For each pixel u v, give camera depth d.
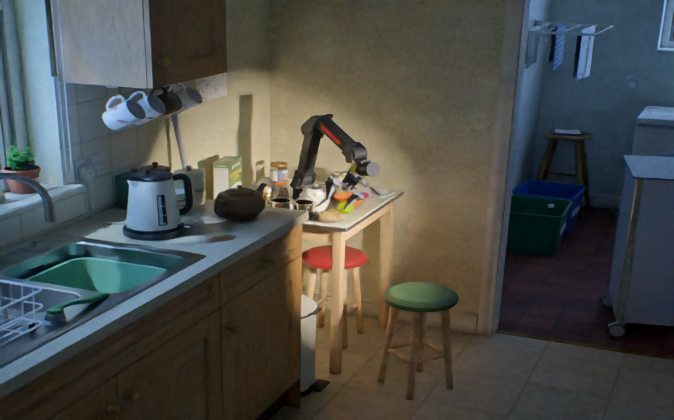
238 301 2.833
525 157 6.012
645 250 3.965
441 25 3.742
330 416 3.390
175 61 2.794
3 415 1.936
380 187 4.081
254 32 3.895
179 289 2.458
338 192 3.922
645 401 3.544
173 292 2.432
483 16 3.670
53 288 2.400
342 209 3.599
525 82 5.617
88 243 2.771
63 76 2.797
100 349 2.213
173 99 3.044
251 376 3.012
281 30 3.997
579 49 5.028
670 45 5.837
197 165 3.655
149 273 2.696
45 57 2.773
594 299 4.581
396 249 4.157
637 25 5.773
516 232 5.215
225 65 3.059
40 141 2.886
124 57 2.699
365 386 3.628
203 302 2.650
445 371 3.591
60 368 2.081
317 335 4.100
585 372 3.781
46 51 2.765
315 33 3.946
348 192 3.768
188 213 3.101
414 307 3.384
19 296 2.443
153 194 2.779
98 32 2.701
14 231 2.746
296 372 3.353
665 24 5.806
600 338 4.117
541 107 6.157
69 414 2.141
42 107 2.840
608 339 4.108
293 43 3.997
